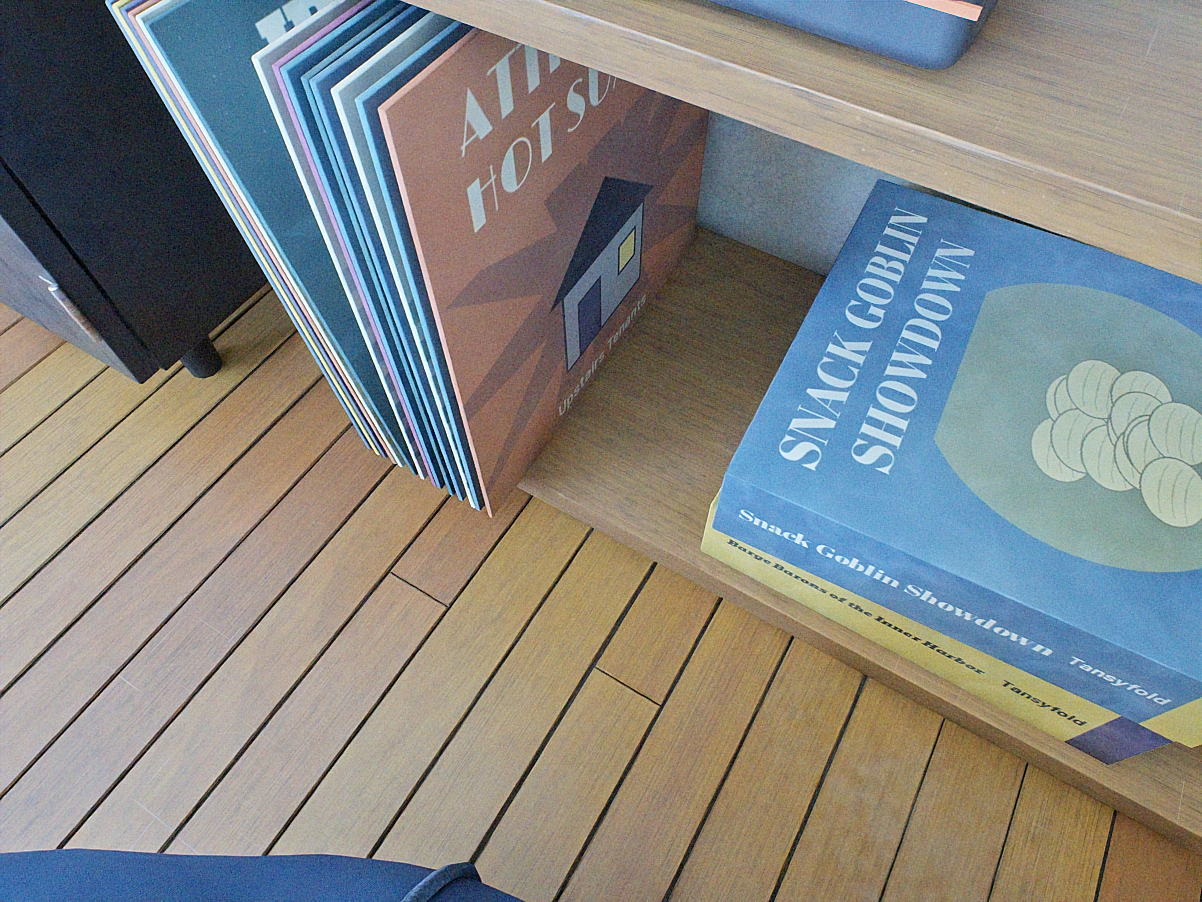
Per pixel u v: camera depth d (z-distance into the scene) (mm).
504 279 409
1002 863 491
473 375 424
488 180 356
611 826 500
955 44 218
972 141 219
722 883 483
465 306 386
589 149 432
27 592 582
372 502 626
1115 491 408
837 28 230
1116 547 390
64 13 419
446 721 535
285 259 408
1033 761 516
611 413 591
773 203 680
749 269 674
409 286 371
